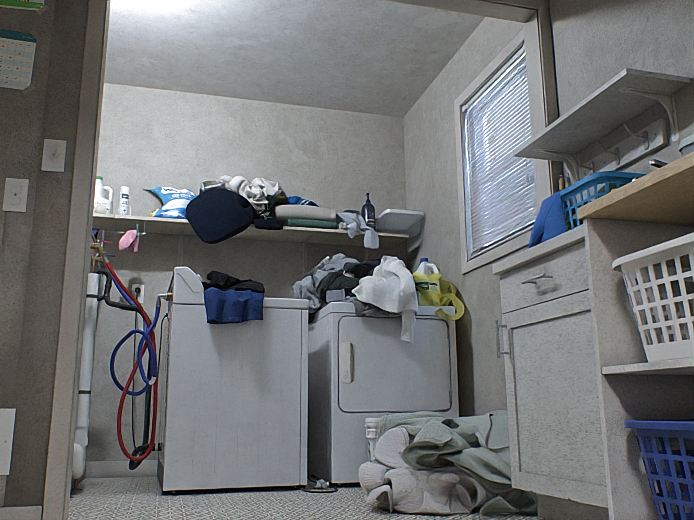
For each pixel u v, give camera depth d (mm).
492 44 3433
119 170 4122
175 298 3078
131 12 3474
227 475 2985
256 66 4025
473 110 3671
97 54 2332
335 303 3352
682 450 1459
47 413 2053
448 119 3943
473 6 2873
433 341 3449
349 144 4579
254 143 4396
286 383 3156
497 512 2347
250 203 3976
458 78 3832
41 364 2079
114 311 3935
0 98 2220
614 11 2471
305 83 4237
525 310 2256
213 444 2995
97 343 3871
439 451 2445
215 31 3652
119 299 3957
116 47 3807
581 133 2458
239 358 3113
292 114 4514
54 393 2057
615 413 1691
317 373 3578
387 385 3332
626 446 1679
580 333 1961
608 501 1649
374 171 4585
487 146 3484
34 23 2306
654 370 1560
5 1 2295
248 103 4447
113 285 3965
